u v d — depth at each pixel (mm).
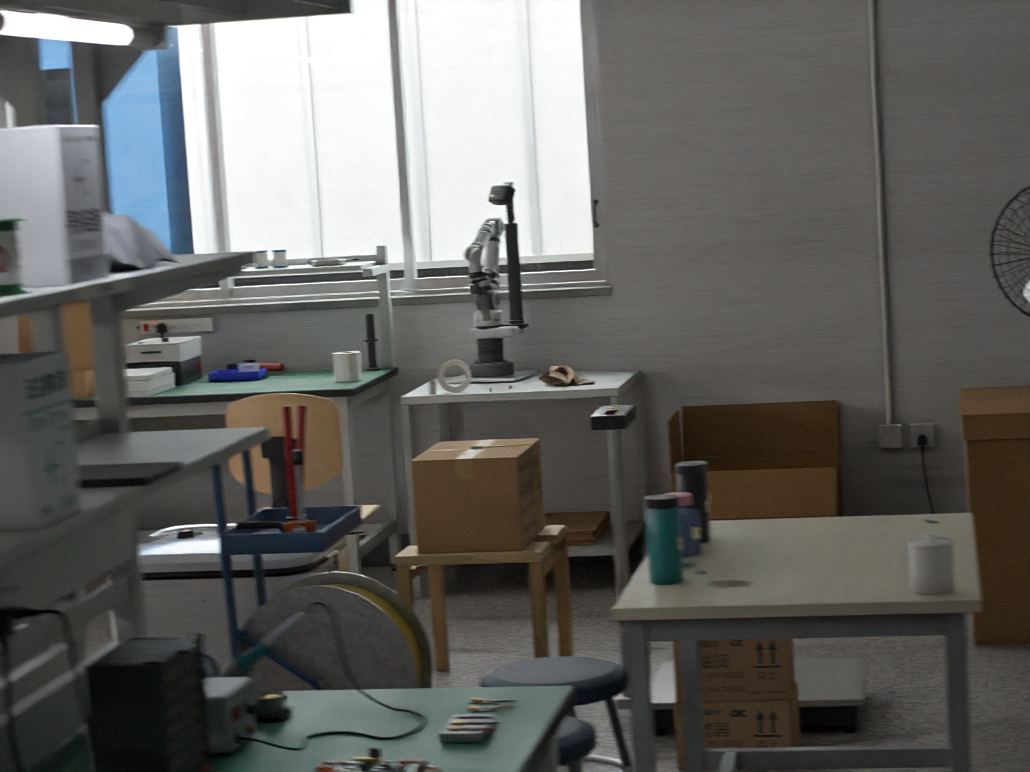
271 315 9394
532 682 5265
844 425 9049
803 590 4634
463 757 3369
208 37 9422
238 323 9422
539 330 9213
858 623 4527
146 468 3240
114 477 3166
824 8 8884
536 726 3522
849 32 8878
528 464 7123
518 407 9262
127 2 3141
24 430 2811
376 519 9414
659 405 9164
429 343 9295
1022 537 7334
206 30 9420
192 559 6387
